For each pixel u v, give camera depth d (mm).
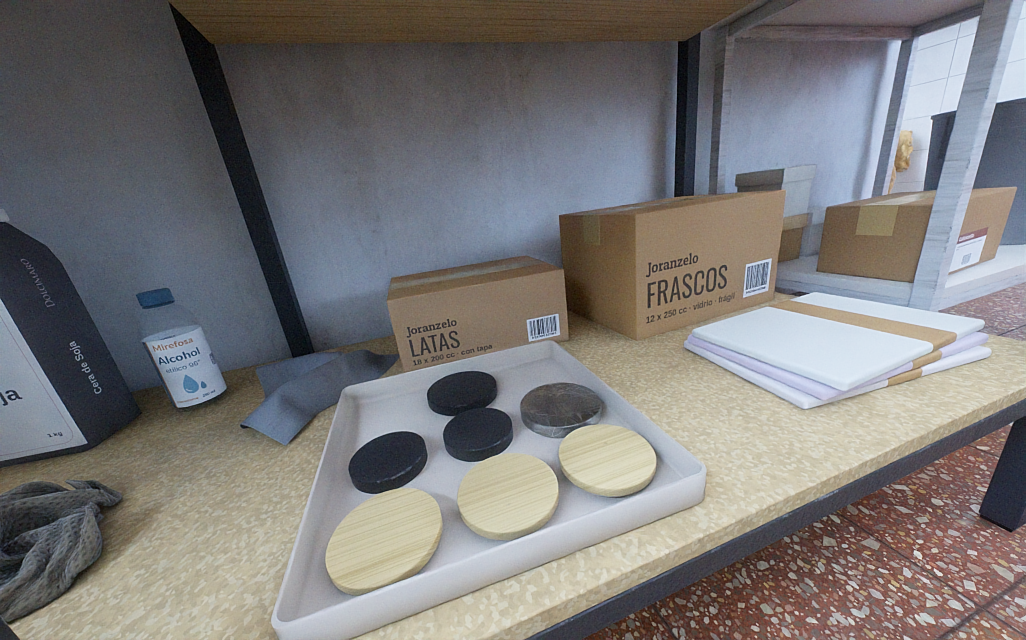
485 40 597
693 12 592
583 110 732
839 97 934
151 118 532
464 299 507
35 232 526
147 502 334
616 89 742
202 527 297
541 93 697
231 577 251
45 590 248
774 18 732
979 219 576
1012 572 400
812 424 325
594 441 311
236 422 455
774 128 895
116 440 448
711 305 577
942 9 801
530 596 215
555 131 726
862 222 614
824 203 1021
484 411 380
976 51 446
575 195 777
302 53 567
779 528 265
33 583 248
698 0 553
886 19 819
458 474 315
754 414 348
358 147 626
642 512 242
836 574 419
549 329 557
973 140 463
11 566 264
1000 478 437
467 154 685
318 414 449
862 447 292
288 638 190
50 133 504
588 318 651
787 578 422
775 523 261
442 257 722
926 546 437
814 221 786
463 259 737
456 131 668
